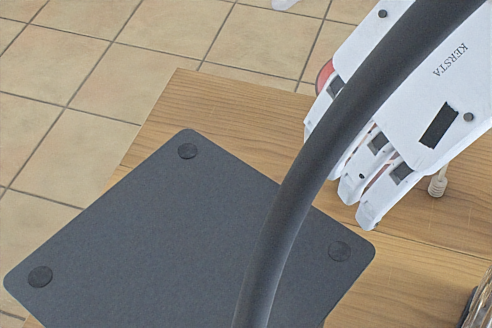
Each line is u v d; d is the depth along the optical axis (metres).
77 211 1.739
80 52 2.177
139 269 0.407
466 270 0.749
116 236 0.424
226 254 0.413
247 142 0.890
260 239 0.095
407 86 0.299
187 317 0.384
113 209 0.438
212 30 2.241
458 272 0.748
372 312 0.717
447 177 0.841
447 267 0.752
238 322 0.096
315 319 0.382
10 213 1.739
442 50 0.284
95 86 2.065
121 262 0.410
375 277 0.746
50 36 2.237
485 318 0.460
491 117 0.280
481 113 0.275
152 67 2.120
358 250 0.412
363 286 0.738
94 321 0.384
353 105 0.078
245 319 0.096
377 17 0.304
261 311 0.096
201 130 0.906
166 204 0.440
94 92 2.046
